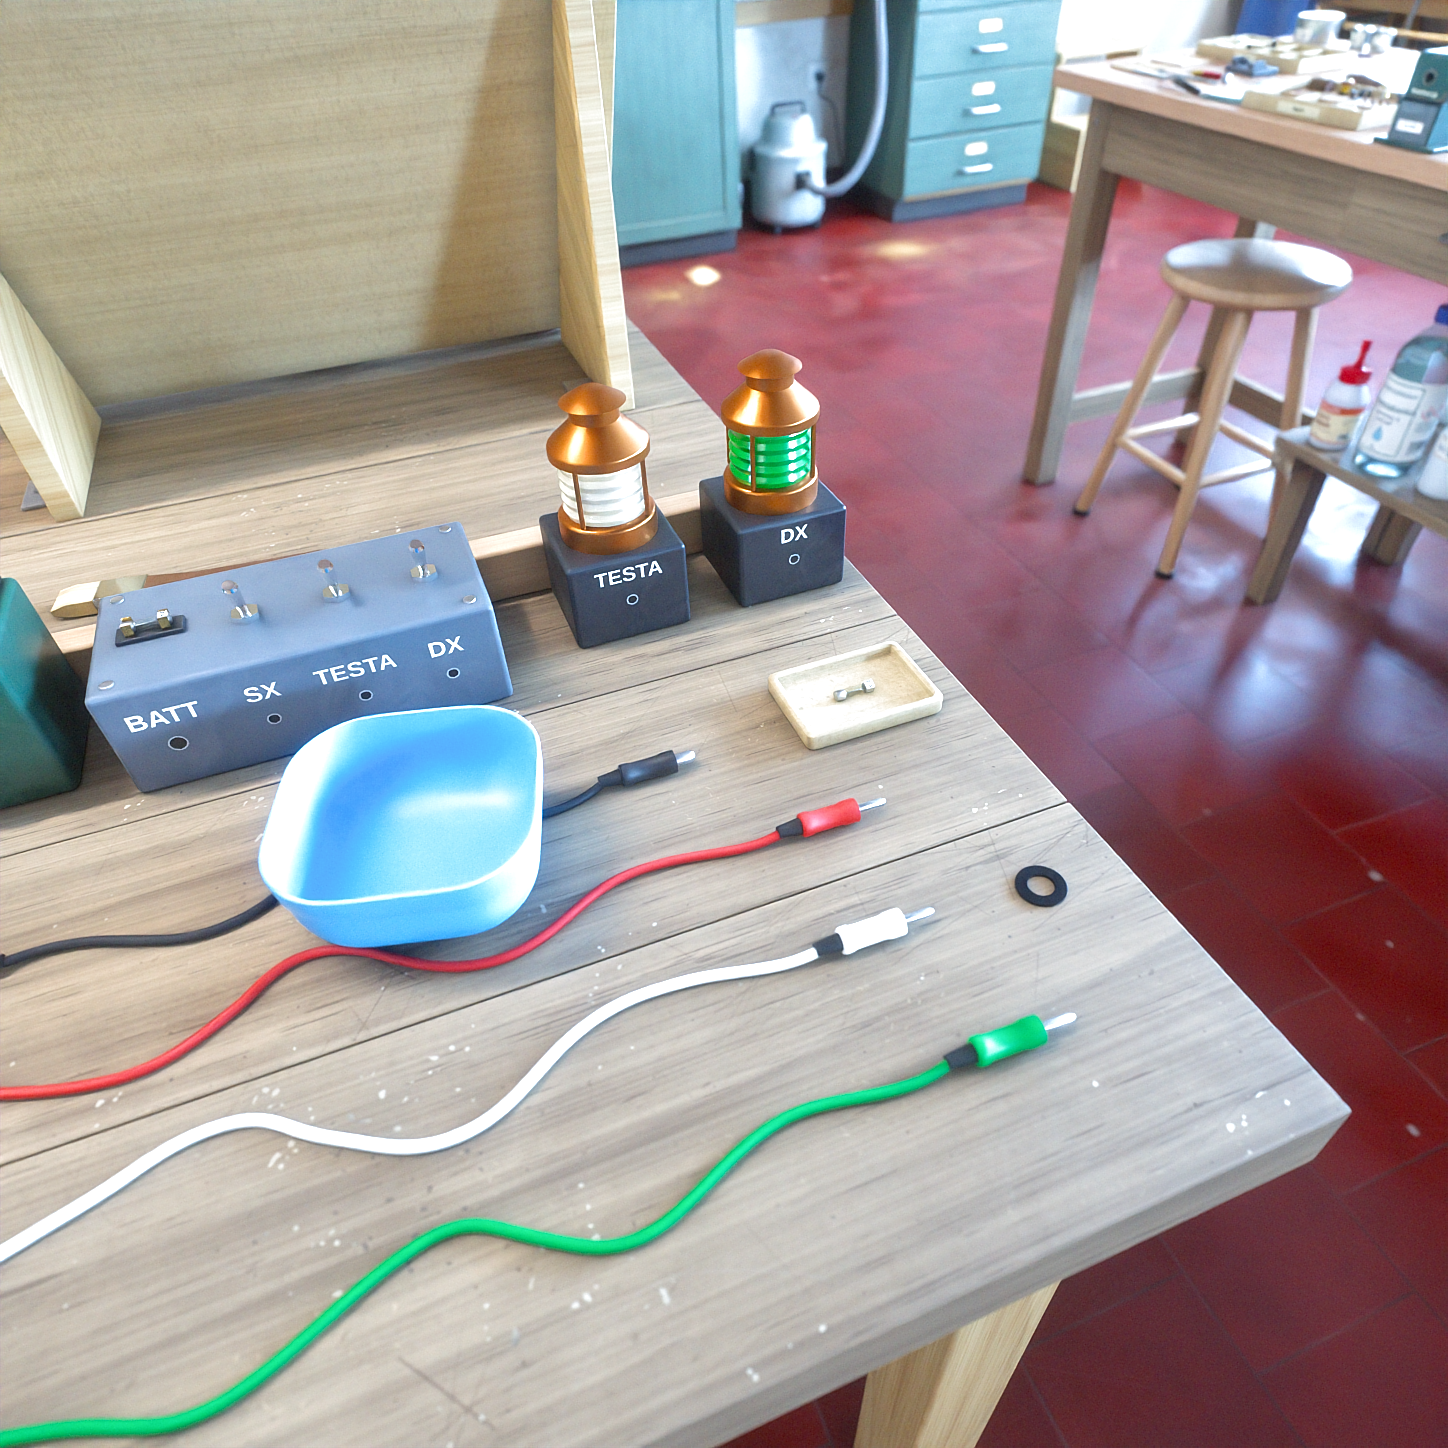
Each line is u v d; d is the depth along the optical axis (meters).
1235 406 2.202
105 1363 0.275
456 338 0.797
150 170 0.596
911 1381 0.583
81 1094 0.335
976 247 3.484
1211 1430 0.916
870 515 2.155
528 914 0.384
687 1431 0.263
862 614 0.523
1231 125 1.449
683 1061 0.336
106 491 0.657
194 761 0.439
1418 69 1.212
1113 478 2.235
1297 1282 1.005
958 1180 0.303
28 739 0.420
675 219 3.388
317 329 0.743
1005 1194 0.299
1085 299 1.962
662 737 0.457
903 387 2.641
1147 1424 0.921
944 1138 0.313
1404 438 1.473
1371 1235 1.035
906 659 0.478
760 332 2.970
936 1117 0.318
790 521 0.506
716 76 3.163
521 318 0.802
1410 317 2.858
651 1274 0.286
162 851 0.416
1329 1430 0.913
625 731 0.461
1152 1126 0.313
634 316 3.109
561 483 0.479
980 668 1.750
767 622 0.521
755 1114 0.321
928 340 2.875
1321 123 1.362
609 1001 0.354
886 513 2.159
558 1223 0.298
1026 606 1.884
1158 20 4.076
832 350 2.847
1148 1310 0.990
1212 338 2.182
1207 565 1.963
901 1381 0.607
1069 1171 0.304
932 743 0.447
